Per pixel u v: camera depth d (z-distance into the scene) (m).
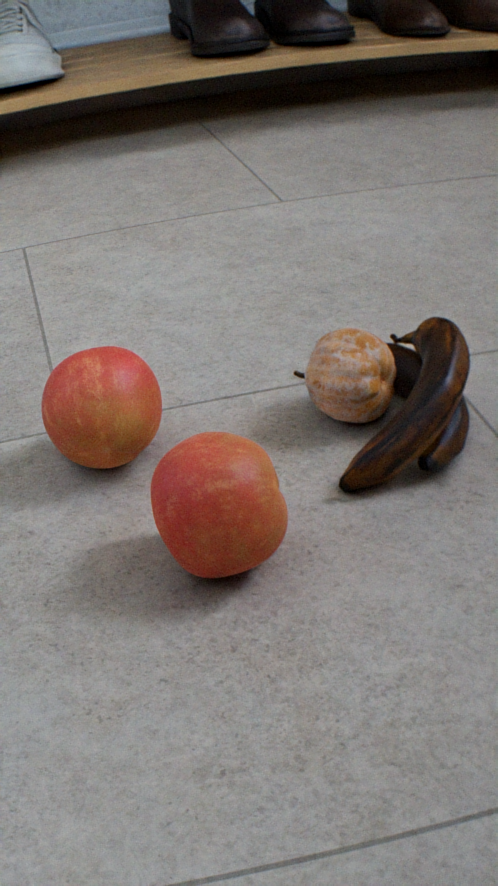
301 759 0.458
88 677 0.531
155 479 0.545
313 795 0.440
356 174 1.055
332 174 1.066
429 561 0.542
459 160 1.049
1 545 0.638
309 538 0.580
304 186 1.047
